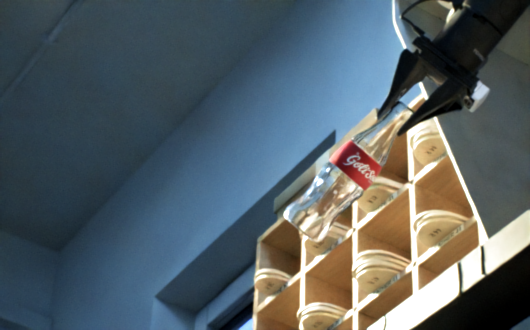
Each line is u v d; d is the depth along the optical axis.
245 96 3.527
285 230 2.406
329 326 2.107
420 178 2.047
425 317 1.178
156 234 3.691
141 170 3.985
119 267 3.836
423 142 2.002
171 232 3.605
